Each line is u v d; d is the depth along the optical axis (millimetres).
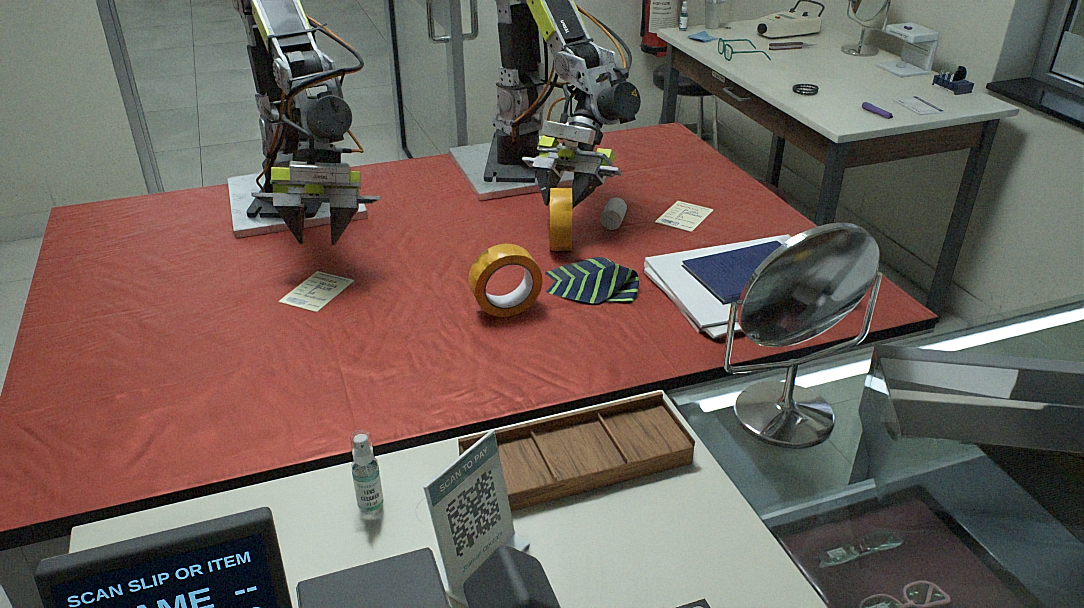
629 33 3844
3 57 3071
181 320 1357
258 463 1086
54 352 1285
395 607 723
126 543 658
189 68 5221
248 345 1301
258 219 1608
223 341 1309
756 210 1680
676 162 1874
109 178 3407
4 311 2972
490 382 1225
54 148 3282
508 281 1456
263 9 1395
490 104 3793
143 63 5303
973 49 2689
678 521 944
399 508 960
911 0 2894
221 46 5605
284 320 1357
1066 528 934
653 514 952
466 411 1171
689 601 855
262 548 680
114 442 1119
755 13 3761
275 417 1161
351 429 1140
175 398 1195
